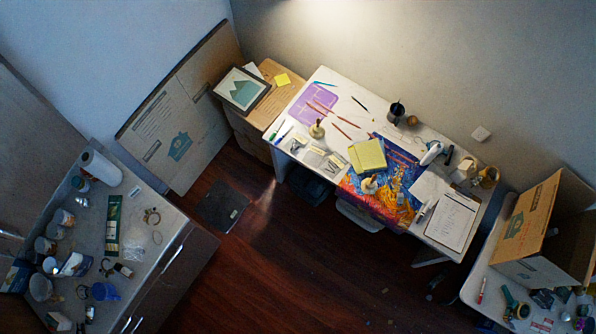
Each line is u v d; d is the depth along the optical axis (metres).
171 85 1.777
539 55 0.940
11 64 0.851
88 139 1.465
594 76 0.813
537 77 1.021
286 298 2.188
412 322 2.113
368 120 1.754
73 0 0.954
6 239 0.850
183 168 2.265
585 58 0.795
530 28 0.882
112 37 1.256
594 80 0.824
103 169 1.340
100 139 1.548
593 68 0.795
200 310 2.152
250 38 2.072
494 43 1.047
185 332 2.095
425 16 1.160
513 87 1.147
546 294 1.382
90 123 1.423
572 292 1.439
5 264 0.875
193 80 1.913
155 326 1.907
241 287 2.212
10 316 1.045
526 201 1.458
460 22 1.076
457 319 2.104
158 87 1.726
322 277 2.235
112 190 1.493
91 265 1.362
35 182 0.903
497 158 1.569
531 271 1.266
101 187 1.498
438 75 1.390
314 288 2.210
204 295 2.189
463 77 1.299
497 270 1.502
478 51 1.131
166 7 1.435
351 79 1.833
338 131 1.733
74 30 1.047
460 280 2.138
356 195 1.618
